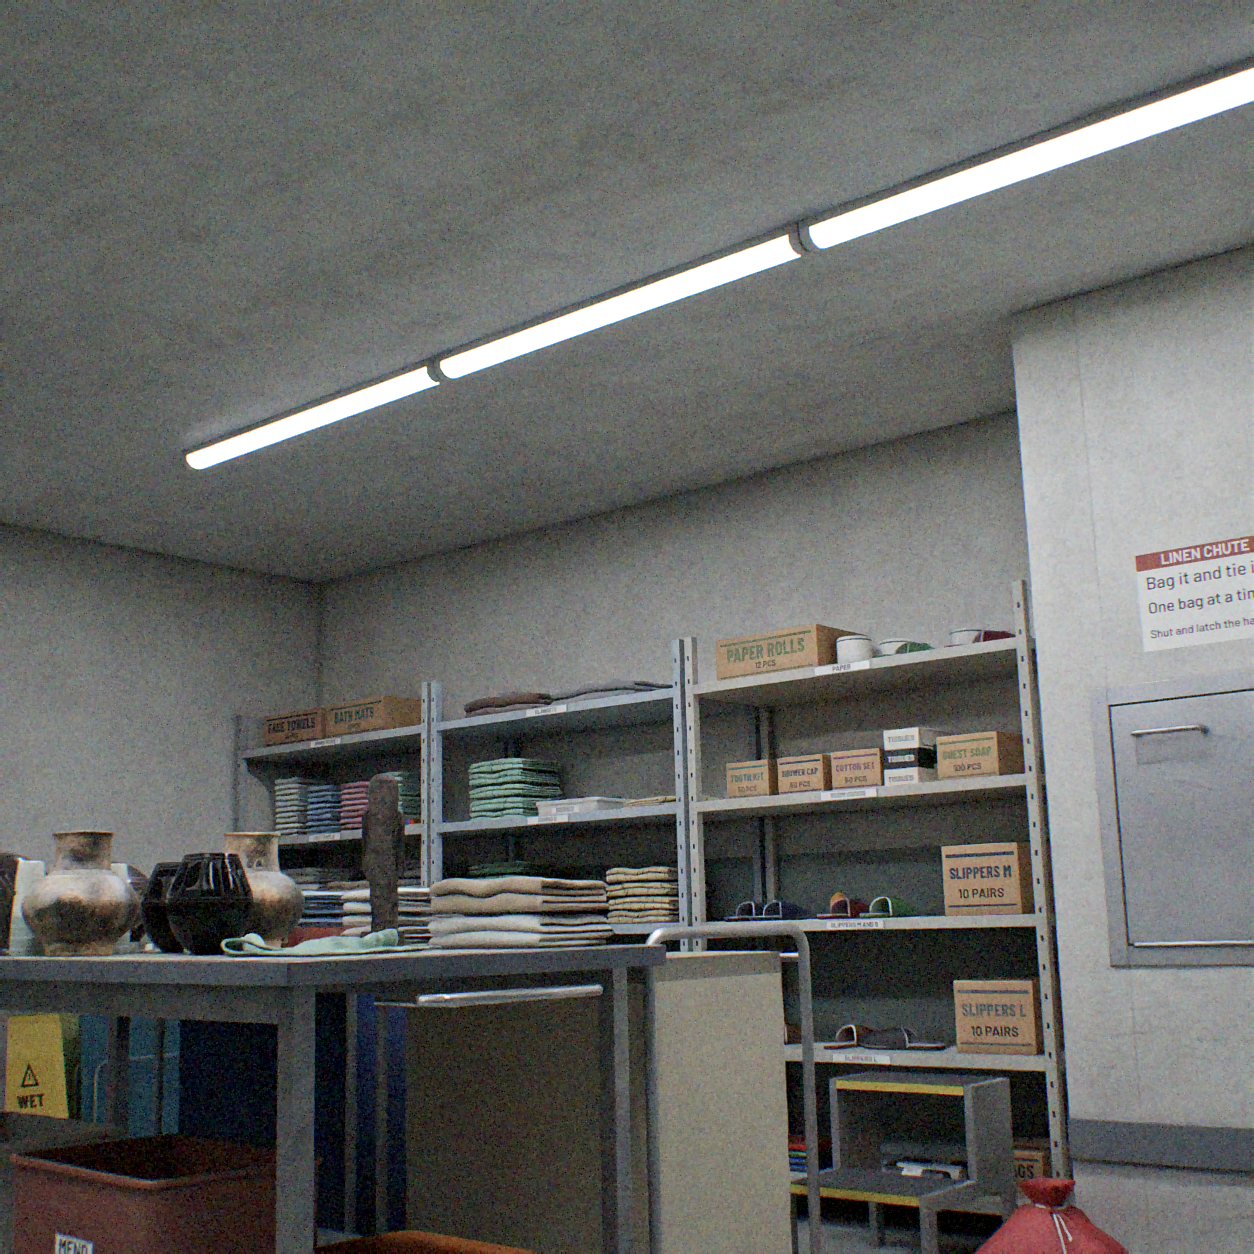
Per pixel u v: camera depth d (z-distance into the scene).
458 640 6.311
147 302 3.785
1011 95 2.914
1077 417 3.837
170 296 3.754
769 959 3.237
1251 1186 3.316
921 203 3.243
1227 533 3.549
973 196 3.331
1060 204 3.376
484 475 5.341
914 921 4.275
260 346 4.097
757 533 5.377
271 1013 2.252
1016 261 3.672
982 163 3.138
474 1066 3.175
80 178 3.145
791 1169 4.591
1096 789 3.676
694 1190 2.939
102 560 6.111
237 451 4.812
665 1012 2.948
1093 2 2.612
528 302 3.854
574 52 2.738
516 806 5.530
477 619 6.253
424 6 2.585
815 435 4.984
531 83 2.837
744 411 4.730
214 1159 2.904
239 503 5.613
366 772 6.581
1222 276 3.637
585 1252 2.921
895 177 3.237
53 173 3.119
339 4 2.572
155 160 3.081
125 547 6.202
